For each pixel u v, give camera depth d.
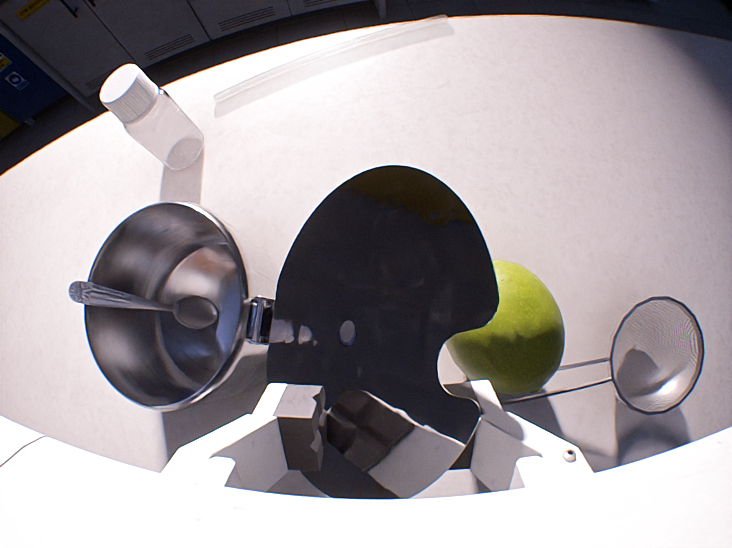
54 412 0.206
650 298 0.164
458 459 0.078
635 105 0.223
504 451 0.066
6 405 0.210
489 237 0.210
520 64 0.237
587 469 0.050
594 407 0.181
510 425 0.068
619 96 0.225
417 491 0.065
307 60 0.251
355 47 0.250
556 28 0.244
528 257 0.205
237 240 0.150
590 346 0.190
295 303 0.122
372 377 0.086
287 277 0.129
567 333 0.193
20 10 0.700
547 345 0.138
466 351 0.150
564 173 0.215
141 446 0.197
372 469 0.077
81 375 0.211
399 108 0.234
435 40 0.247
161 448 0.196
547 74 0.233
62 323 0.221
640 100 0.224
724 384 0.170
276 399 0.084
